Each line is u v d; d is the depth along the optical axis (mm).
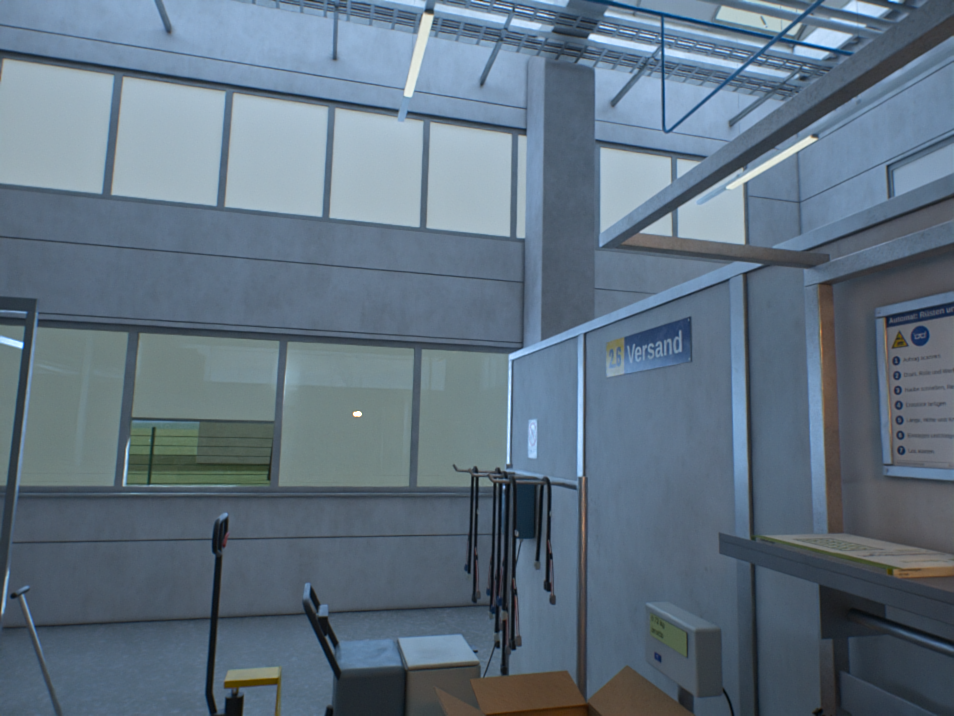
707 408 1838
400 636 5076
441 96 6530
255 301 5830
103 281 5523
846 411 1349
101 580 5264
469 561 2430
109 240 5572
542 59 6325
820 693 1281
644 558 2142
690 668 1445
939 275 1160
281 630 5158
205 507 5528
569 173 6194
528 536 3200
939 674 1119
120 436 5448
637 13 7069
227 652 4622
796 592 1461
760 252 1324
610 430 2447
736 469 1679
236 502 5596
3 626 5055
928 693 1137
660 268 6963
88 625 5172
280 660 4486
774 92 6685
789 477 1502
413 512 5981
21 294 5351
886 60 626
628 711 1550
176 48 5904
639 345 2253
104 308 5501
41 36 5618
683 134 7262
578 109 6300
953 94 5730
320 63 6241
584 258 6132
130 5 5842
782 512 1519
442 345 6267
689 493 1903
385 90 6382
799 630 1445
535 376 3354
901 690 1189
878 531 1256
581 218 6172
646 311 2221
